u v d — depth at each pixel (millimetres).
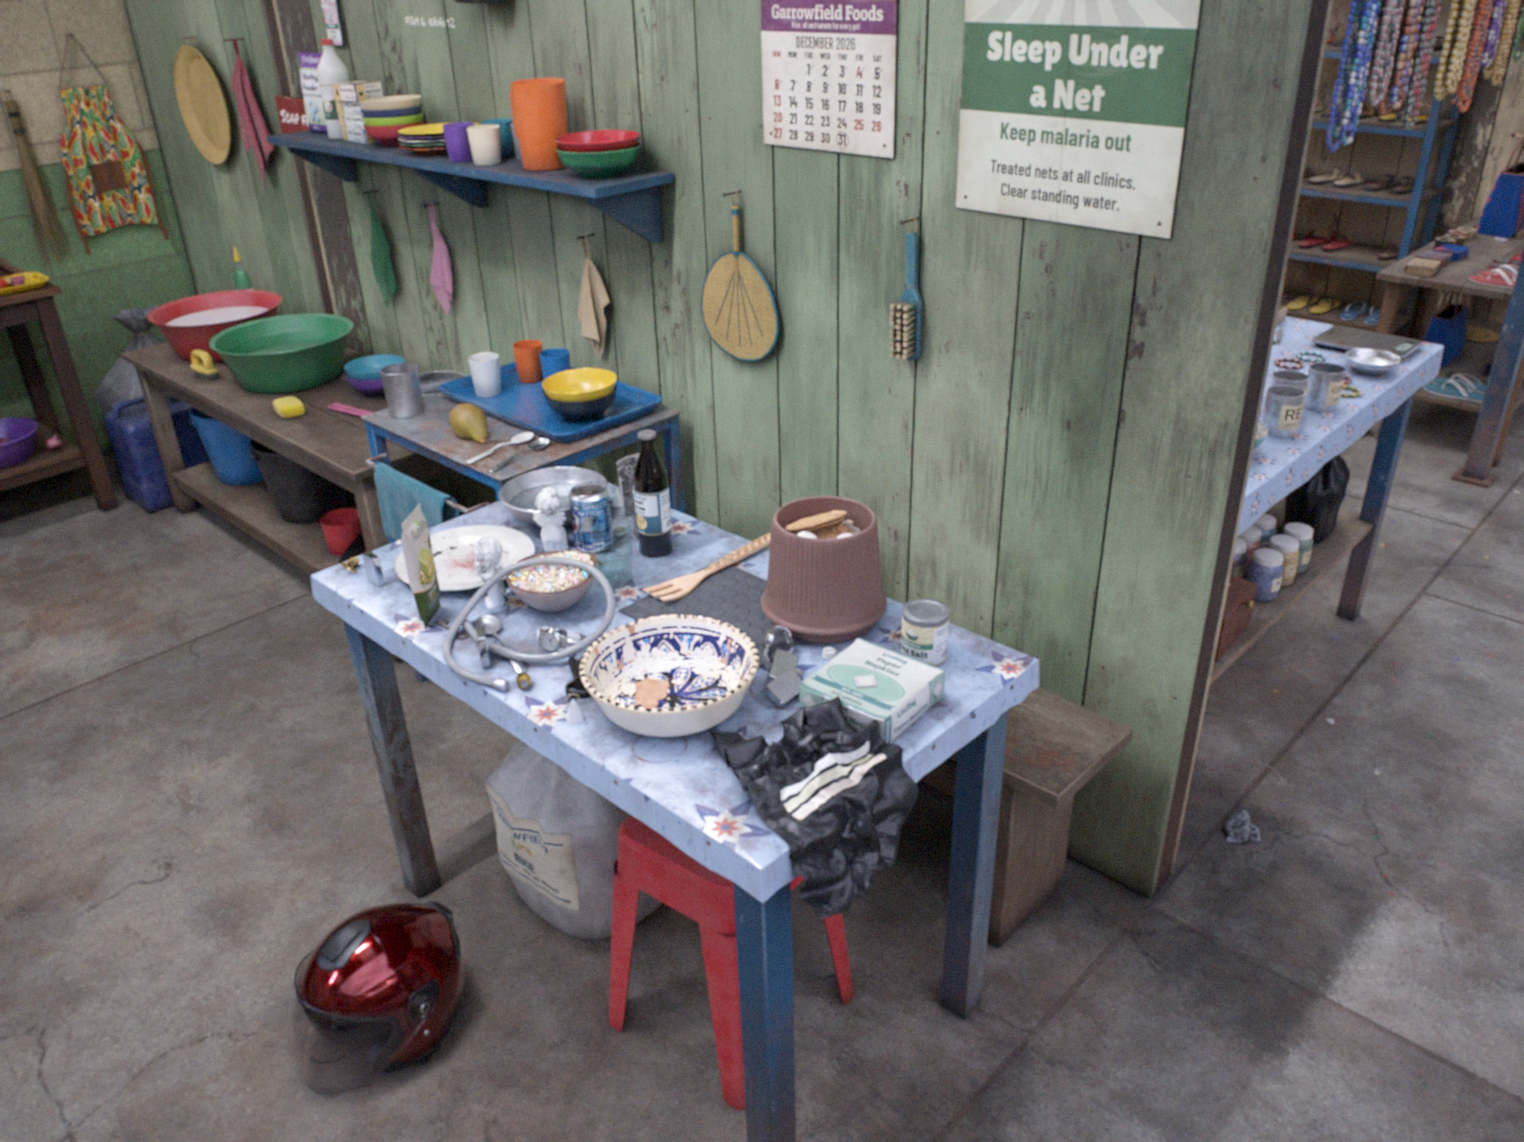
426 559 1839
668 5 2320
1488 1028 1999
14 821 2610
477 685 1723
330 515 3417
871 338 2273
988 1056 1992
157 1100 1953
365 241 3525
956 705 1636
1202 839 2455
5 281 3675
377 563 1970
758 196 2341
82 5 4026
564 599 1843
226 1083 1981
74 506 4144
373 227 3390
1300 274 5488
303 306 3991
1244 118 1637
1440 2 1868
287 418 3205
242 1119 1918
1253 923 2238
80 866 2473
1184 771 2192
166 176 4410
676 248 2568
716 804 1463
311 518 3574
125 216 4330
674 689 1673
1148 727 2148
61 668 3181
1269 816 2508
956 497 2270
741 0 2187
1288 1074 1937
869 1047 2016
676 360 2708
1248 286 1722
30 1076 1999
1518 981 2087
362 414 3190
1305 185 5021
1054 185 1876
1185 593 1990
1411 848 2404
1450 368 4426
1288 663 3030
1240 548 2735
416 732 2875
